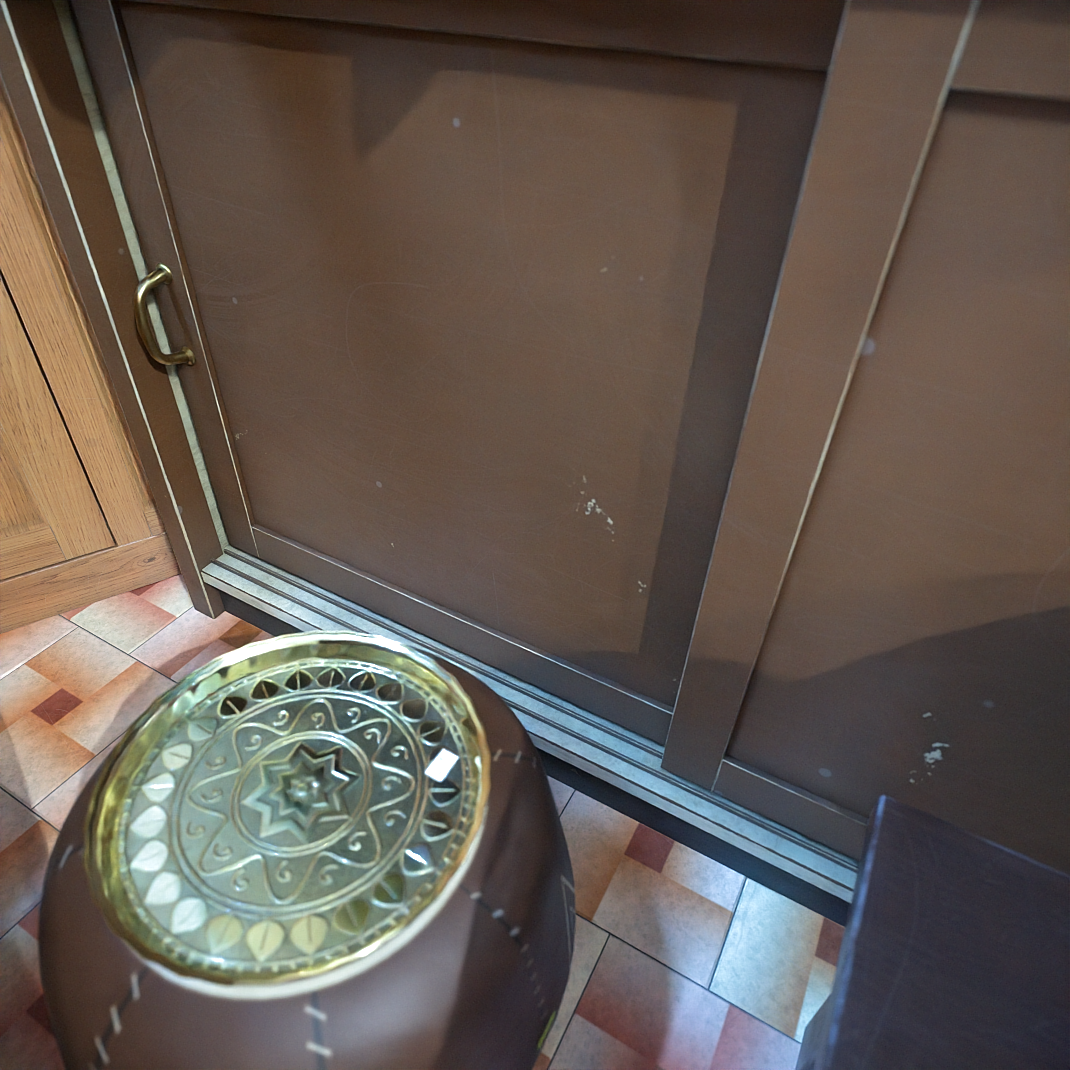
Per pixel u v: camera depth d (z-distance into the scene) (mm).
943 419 437
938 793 595
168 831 464
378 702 548
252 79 579
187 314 767
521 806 504
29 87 619
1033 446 421
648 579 660
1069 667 482
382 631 893
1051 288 377
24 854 758
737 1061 637
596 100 461
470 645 841
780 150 426
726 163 444
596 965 696
